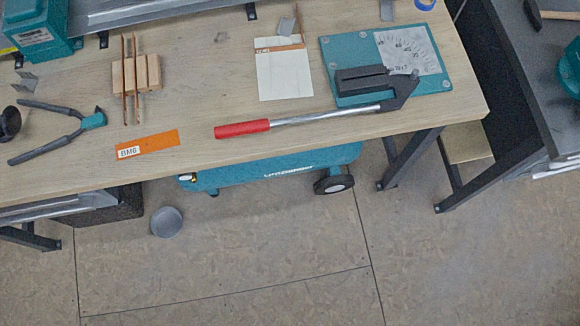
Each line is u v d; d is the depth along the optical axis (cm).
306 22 104.4
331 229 172.2
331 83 97.1
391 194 177.3
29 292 160.9
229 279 164.9
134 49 98.2
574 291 162.9
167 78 98.7
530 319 159.4
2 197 88.3
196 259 167.4
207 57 100.7
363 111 92.8
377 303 162.2
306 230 171.9
